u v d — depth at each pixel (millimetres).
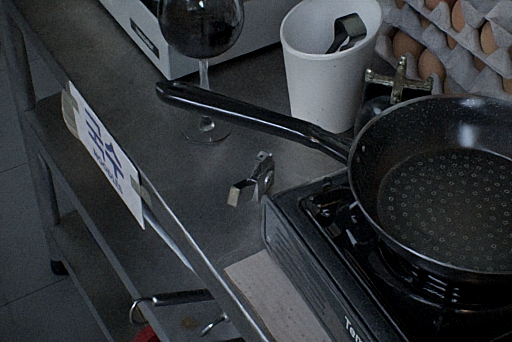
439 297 816
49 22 1280
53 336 1897
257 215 1005
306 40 1116
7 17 1574
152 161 1068
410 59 1150
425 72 1140
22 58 1639
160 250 1453
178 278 1410
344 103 1071
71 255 1857
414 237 811
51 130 1667
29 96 1695
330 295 828
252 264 946
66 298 1972
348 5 1090
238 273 936
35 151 1778
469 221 827
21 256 2060
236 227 991
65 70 1199
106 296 1779
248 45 1212
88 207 1521
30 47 2662
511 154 888
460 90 1069
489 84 1052
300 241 855
